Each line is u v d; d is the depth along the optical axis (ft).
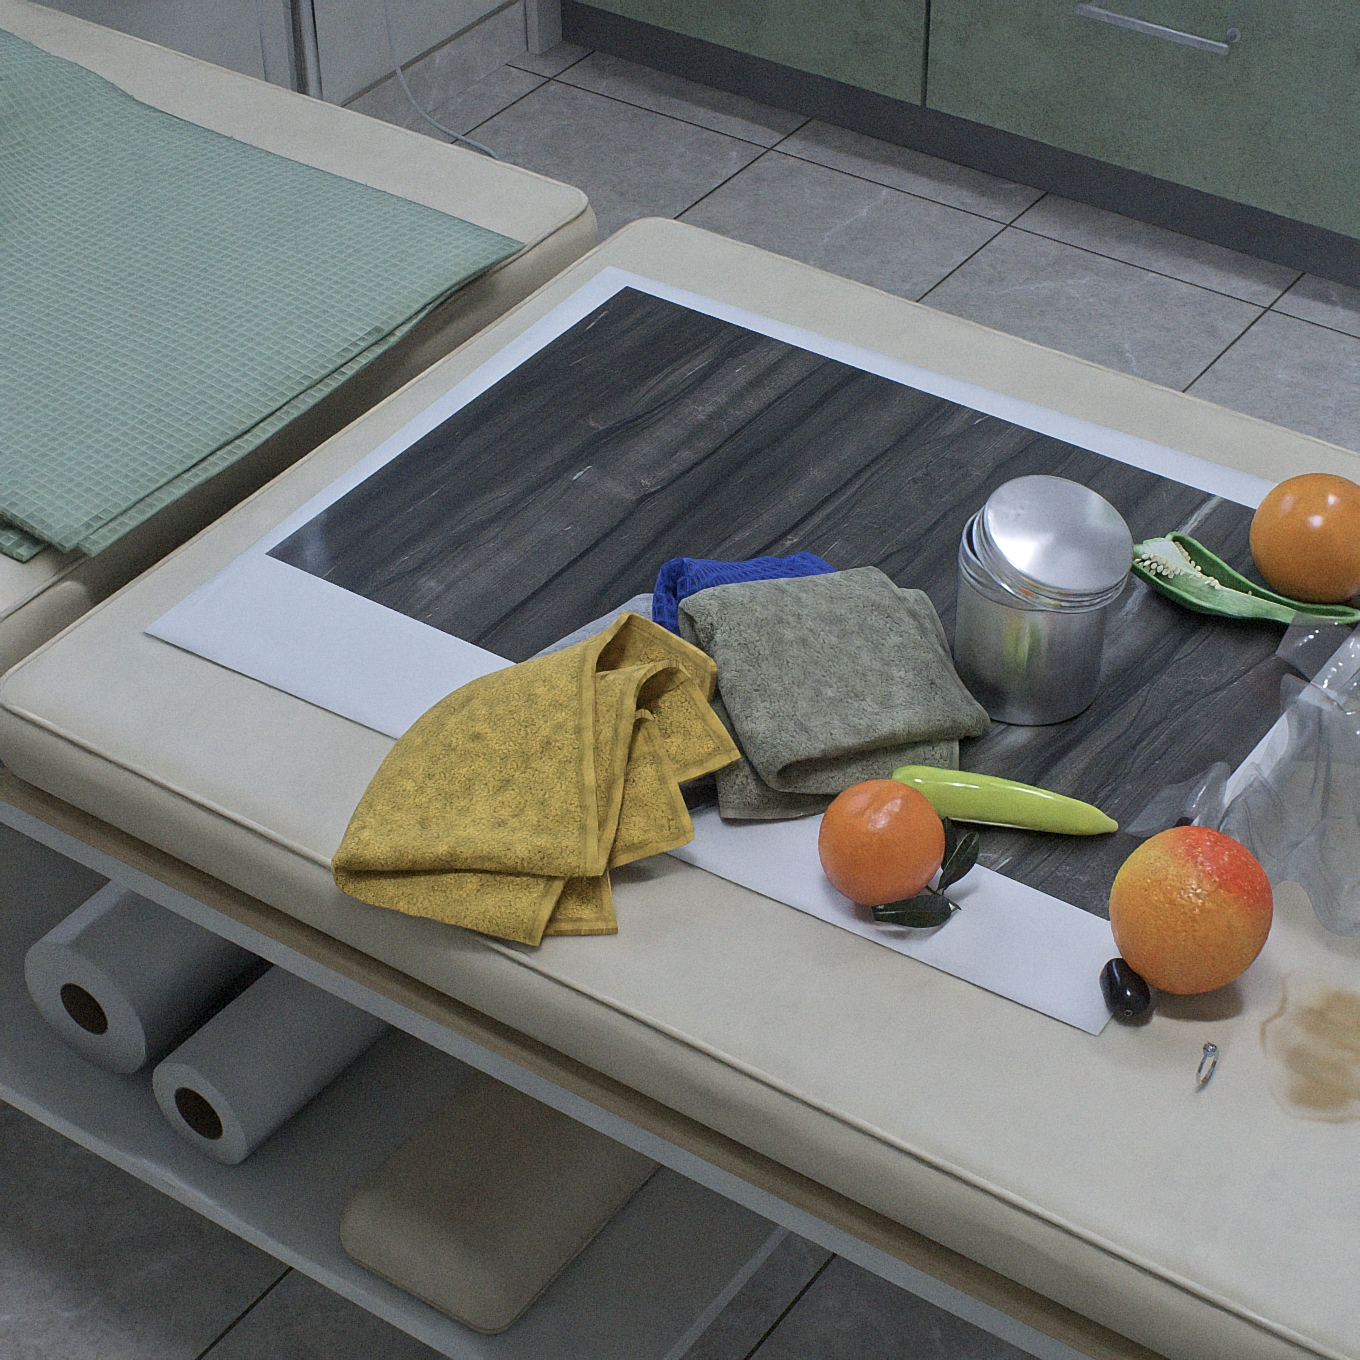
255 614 5.738
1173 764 5.352
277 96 7.436
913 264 11.148
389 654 5.635
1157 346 10.679
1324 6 10.179
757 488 6.047
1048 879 5.116
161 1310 7.282
